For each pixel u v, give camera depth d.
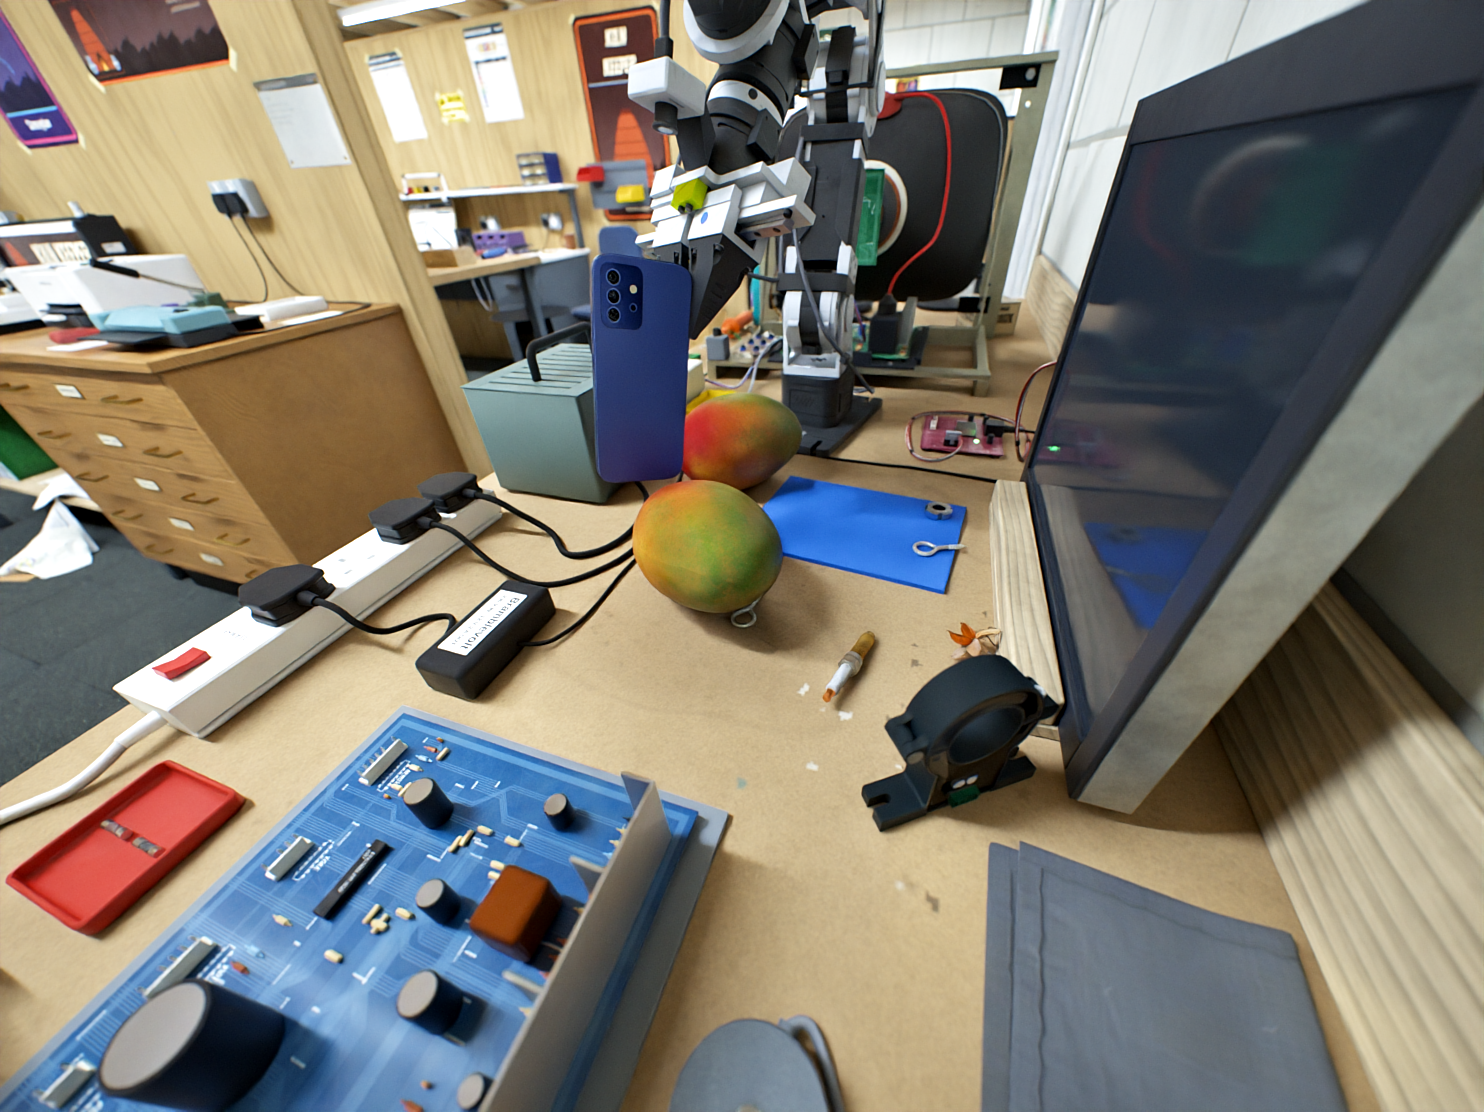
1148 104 0.334
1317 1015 0.201
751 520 0.358
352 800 0.287
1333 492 0.152
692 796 0.292
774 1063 0.193
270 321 1.341
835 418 0.678
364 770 0.302
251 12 1.150
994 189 0.883
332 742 0.331
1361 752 0.216
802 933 0.237
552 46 2.896
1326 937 0.217
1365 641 0.233
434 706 0.351
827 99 0.545
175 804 0.297
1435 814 0.184
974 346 0.975
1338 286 0.147
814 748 0.314
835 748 0.313
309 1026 0.208
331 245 1.455
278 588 0.375
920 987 0.219
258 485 1.246
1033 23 3.293
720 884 0.255
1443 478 0.220
